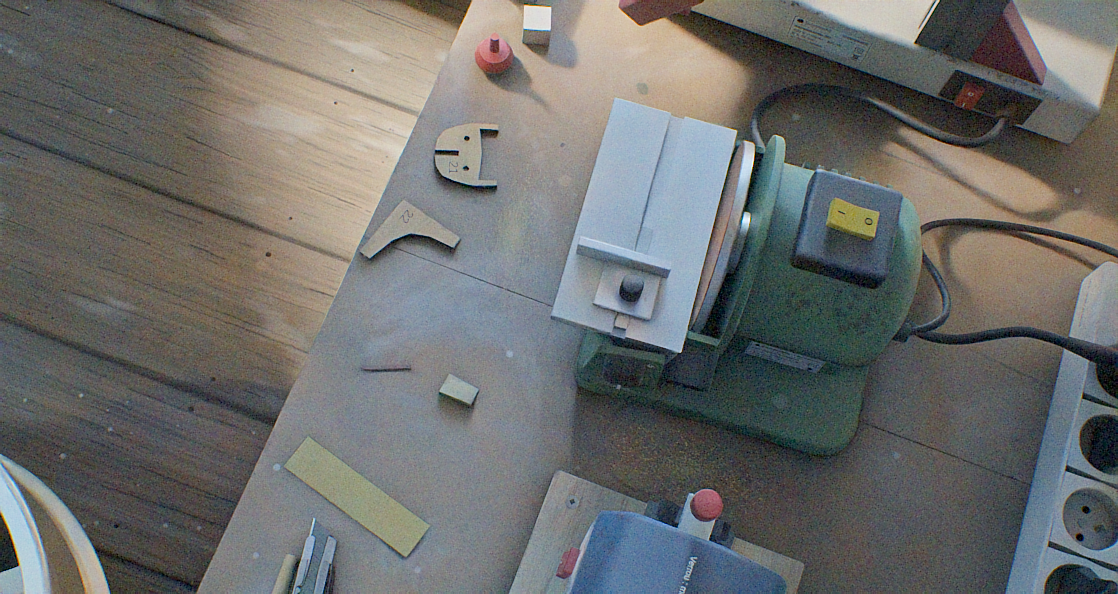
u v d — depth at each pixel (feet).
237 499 5.363
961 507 2.848
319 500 2.759
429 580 2.717
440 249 2.975
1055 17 3.063
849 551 2.797
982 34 2.898
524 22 3.121
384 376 2.862
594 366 2.775
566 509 2.728
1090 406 2.788
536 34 3.136
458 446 2.819
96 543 5.265
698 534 2.345
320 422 2.817
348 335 2.889
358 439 2.810
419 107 6.043
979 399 2.937
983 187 3.124
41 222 5.724
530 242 2.996
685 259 2.692
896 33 3.018
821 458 2.865
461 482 2.792
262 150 5.913
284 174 5.880
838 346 2.591
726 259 2.502
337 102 6.022
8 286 5.611
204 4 6.154
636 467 2.830
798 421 2.801
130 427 5.437
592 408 2.869
